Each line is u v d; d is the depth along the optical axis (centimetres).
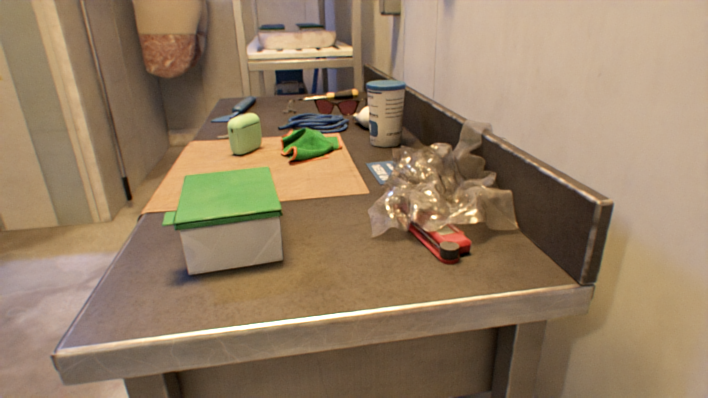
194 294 47.7
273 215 50.9
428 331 46.3
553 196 51.3
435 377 59.5
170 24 309.6
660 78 45.5
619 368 55.0
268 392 55.5
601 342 57.9
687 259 44.1
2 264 228.4
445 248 52.1
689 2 41.6
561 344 67.0
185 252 50.0
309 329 43.5
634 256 51.0
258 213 50.4
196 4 313.3
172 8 306.5
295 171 83.6
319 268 52.1
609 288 55.6
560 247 50.8
